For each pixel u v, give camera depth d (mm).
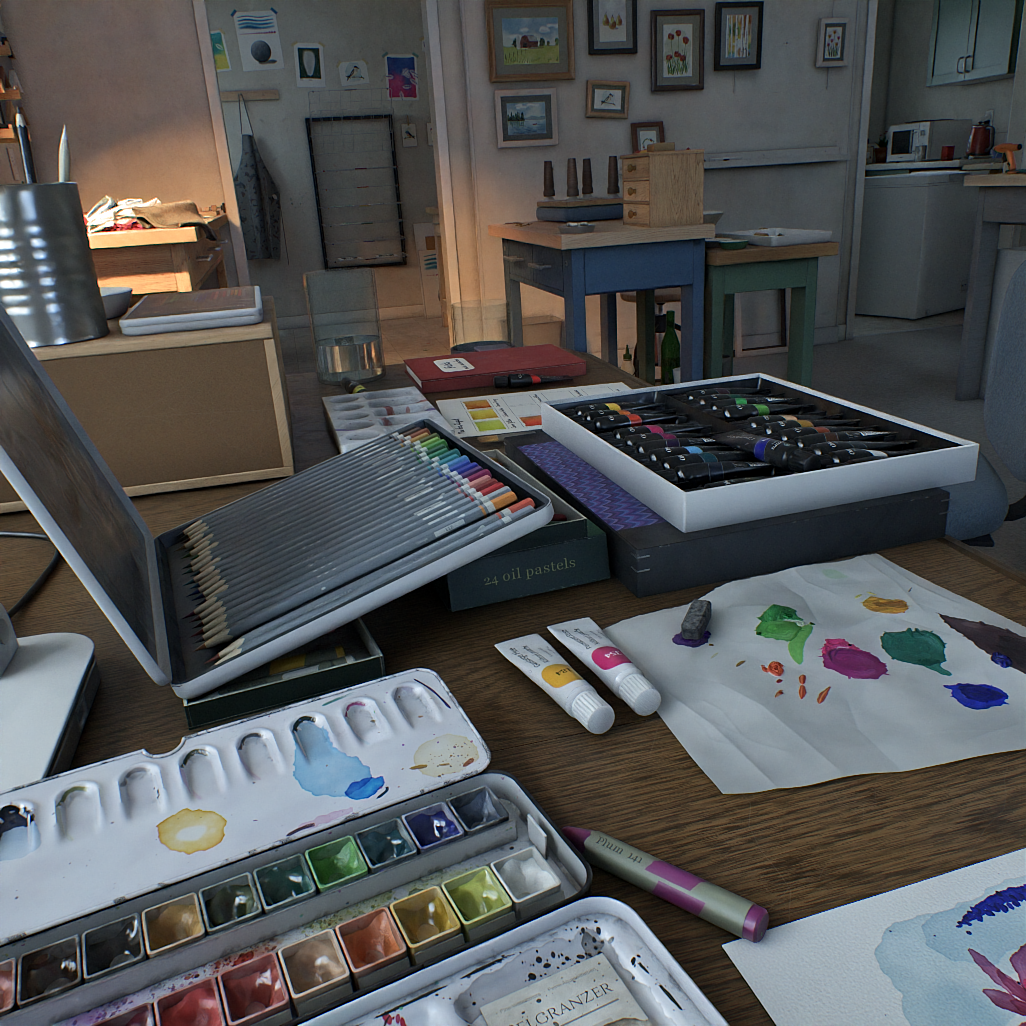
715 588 478
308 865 288
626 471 550
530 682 405
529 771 345
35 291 635
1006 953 252
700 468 534
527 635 447
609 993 241
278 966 247
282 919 270
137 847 289
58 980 258
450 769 321
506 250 3226
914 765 333
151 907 271
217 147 3968
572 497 554
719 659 411
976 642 409
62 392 649
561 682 378
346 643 448
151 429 673
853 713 367
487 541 415
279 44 6166
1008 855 288
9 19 3639
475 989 244
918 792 320
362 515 480
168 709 402
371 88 6400
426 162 6657
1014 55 5761
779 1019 237
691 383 726
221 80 6150
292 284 6702
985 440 3183
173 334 669
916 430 575
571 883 285
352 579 425
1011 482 2769
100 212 2530
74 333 655
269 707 397
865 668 395
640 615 456
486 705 390
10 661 412
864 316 5791
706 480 535
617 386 950
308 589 421
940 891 276
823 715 366
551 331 4371
